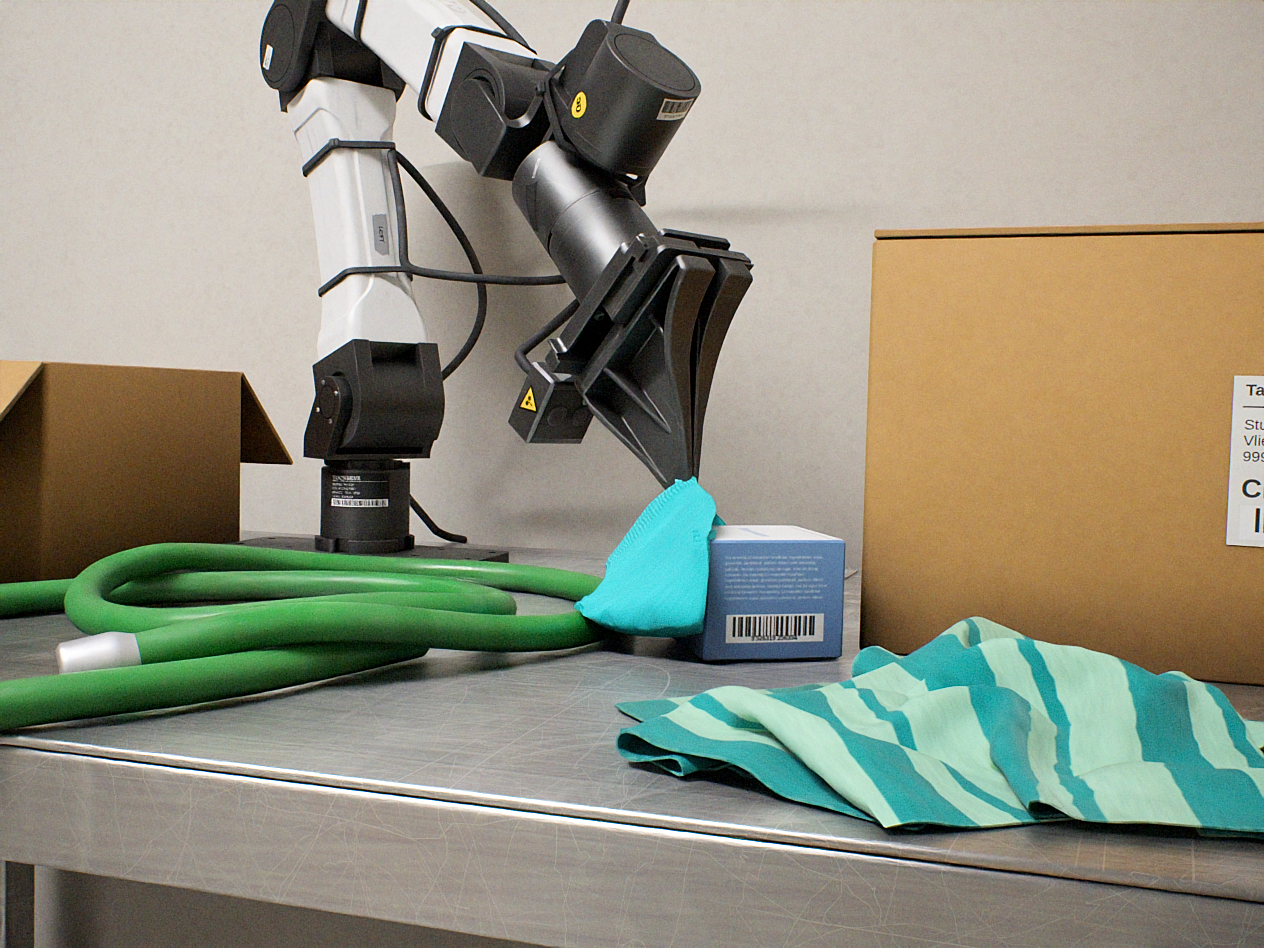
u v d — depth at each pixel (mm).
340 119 880
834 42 944
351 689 511
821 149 950
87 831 424
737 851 358
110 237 1138
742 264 646
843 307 950
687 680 543
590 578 730
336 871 397
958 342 593
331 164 880
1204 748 429
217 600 709
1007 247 584
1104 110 891
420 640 529
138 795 417
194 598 702
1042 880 335
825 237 952
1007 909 337
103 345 1145
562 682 533
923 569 603
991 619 593
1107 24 888
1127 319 569
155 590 691
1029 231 581
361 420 839
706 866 361
